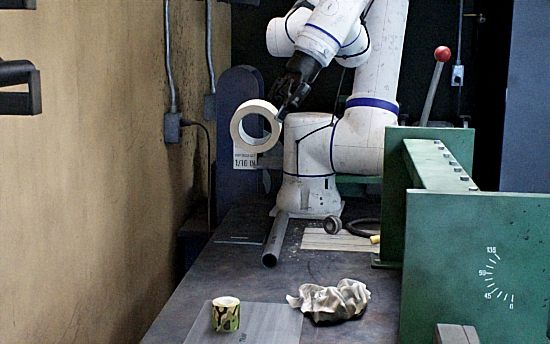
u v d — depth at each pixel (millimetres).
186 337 1279
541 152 3179
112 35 1930
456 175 1215
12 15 1358
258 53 3826
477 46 3626
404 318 1009
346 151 2026
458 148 1613
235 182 2581
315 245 1829
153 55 2338
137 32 2155
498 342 1000
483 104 3664
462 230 973
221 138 2554
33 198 1477
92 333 1854
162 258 2542
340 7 1623
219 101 2527
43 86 1506
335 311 1328
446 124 3454
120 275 2070
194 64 2956
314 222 2054
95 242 1853
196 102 3020
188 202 2932
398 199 1653
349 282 1474
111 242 1980
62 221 1632
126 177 2095
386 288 1535
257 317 1371
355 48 1742
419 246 985
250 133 2538
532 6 3059
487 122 3542
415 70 3746
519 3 3062
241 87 2508
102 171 1888
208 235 2572
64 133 1626
